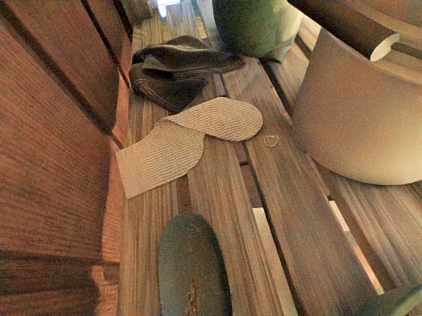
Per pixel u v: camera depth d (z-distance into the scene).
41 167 0.200
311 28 0.462
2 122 0.170
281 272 0.387
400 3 0.129
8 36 0.194
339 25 0.125
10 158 0.171
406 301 0.146
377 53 0.114
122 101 0.458
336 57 0.188
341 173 0.266
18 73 0.196
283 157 0.296
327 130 0.237
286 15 0.373
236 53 0.443
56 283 0.203
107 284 0.285
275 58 0.407
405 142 0.186
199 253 0.238
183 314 0.209
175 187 0.291
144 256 0.247
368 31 0.113
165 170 0.303
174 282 0.224
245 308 0.209
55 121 0.231
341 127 0.217
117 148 0.406
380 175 0.238
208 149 0.319
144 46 0.501
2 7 0.199
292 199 0.263
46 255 0.187
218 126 0.332
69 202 0.228
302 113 0.274
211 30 0.505
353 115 0.198
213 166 0.302
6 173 0.165
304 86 0.264
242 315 0.207
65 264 0.218
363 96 0.180
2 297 0.144
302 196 0.263
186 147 0.320
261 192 0.275
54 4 0.277
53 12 0.271
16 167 0.174
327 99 0.216
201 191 0.283
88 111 0.322
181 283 0.224
